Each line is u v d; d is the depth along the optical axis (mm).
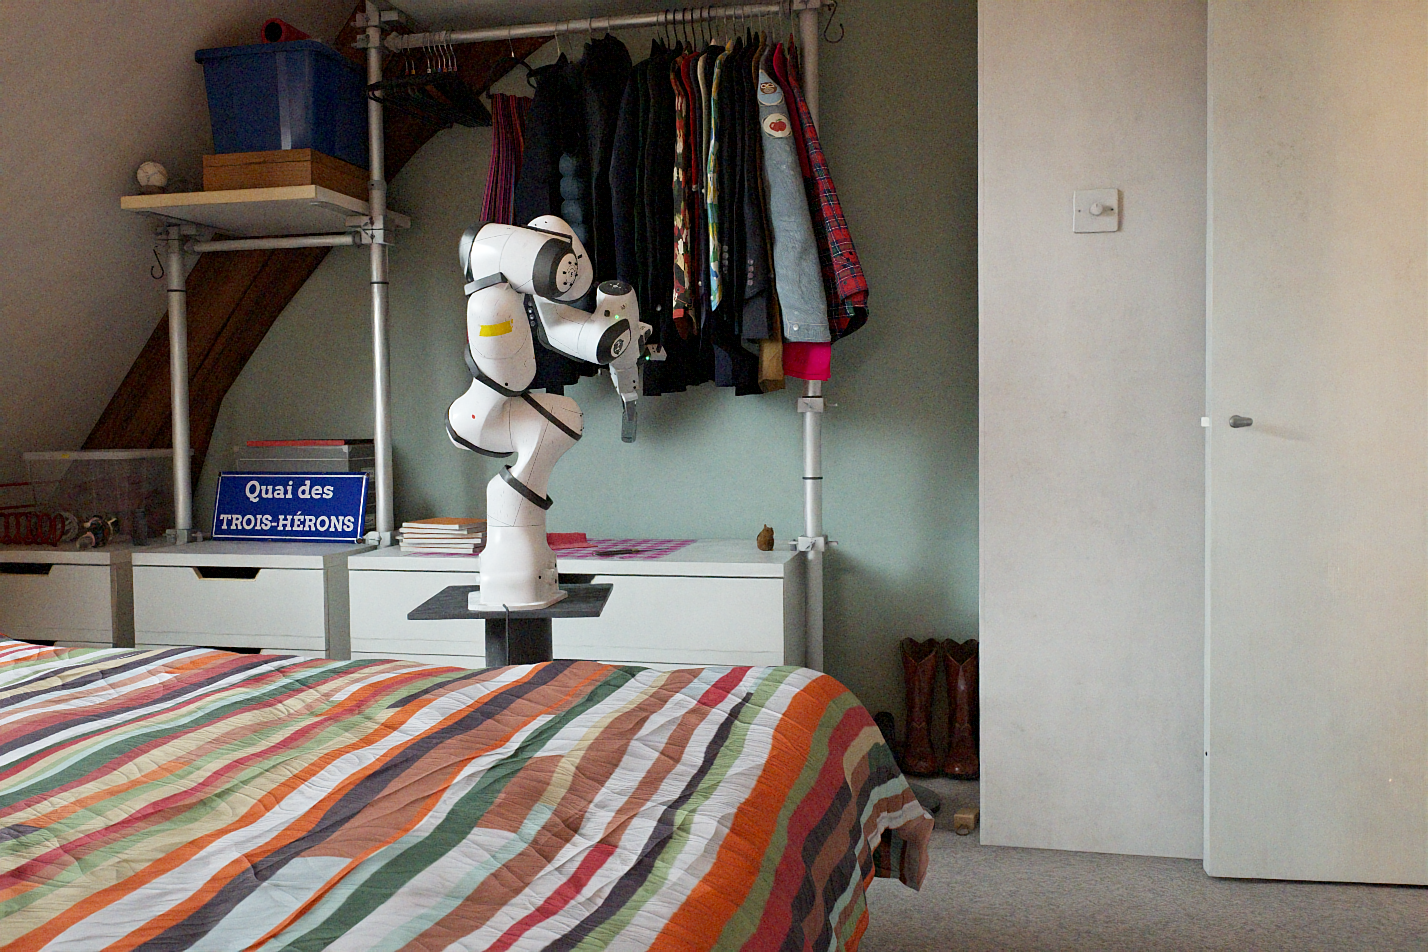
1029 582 2414
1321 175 2169
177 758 1331
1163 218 2328
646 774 1255
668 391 2815
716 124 2722
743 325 2765
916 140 3111
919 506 3149
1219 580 2222
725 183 2716
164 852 1043
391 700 1584
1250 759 2228
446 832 1070
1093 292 2363
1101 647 2388
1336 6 2154
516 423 2167
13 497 3552
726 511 3266
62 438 3564
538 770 1253
